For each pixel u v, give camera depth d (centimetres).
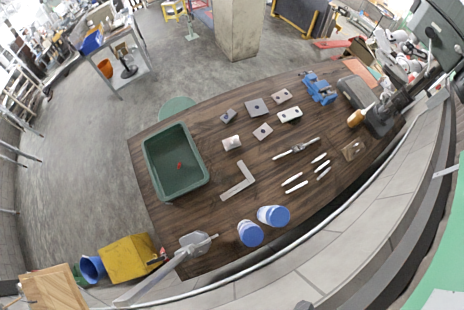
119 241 100.1
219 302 38.9
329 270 29.6
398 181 41.4
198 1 248.3
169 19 251.0
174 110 117.6
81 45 93.3
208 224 61.4
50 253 108.3
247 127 74.5
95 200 139.1
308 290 26.9
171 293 58.5
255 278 47.1
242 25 144.5
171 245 58.3
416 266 13.4
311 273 33.2
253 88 81.9
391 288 13.1
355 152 65.9
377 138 71.8
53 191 138.7
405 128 93.4
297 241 56.3
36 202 130.3
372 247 25.6
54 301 17.6
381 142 73.1
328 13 160.8
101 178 147.2
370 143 72.7
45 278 20.9
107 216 134.5
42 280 18.9
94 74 204.5
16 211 116.9
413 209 24.9
